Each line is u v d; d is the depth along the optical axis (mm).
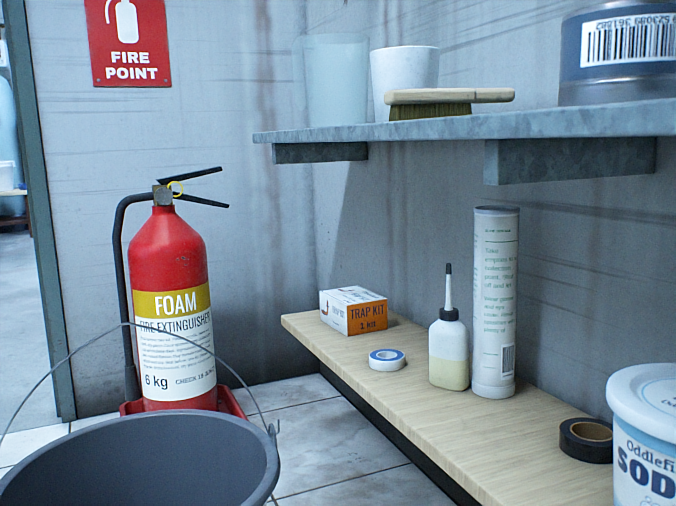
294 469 1101
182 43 1287
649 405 435
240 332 1449
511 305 712
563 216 693
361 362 866
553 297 723
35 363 1688
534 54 709
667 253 572
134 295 1134
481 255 707
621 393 446
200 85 1316
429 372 781
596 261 655
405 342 943
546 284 732
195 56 1302
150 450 781
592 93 434
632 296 615
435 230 955
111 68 1238
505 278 702
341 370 852
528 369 780
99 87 1237
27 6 1164
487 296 710
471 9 811
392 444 1179
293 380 1508
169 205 1140
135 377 1178
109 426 758
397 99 627
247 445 735
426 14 914
